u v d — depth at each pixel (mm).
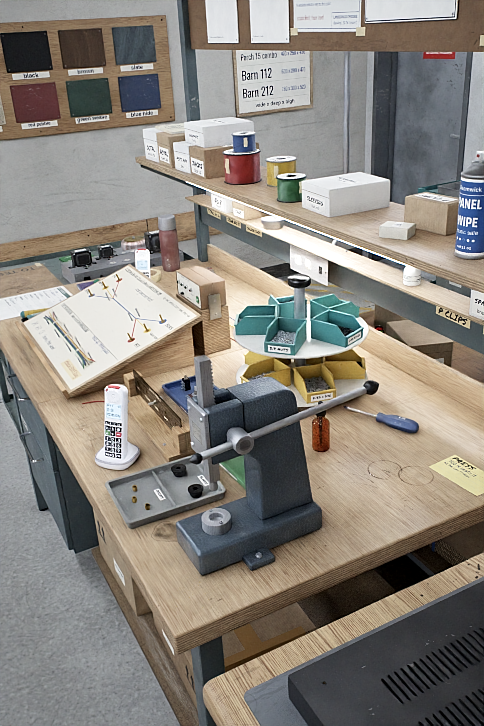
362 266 1856
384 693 951
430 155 5003
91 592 2493
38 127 4236
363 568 1273
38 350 2031
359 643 1027
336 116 5160
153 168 2480
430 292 1657
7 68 4045
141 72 4398
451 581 1193
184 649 1136
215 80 4647
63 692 2127
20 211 4374
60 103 4245
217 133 2175
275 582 1211
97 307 2165
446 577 1202
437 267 1322
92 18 4175
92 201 4556
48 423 1759
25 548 2725
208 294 1991
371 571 2261
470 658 995
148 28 4320
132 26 4275
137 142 4555
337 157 5289
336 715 925
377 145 5259
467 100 4375
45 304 2509
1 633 2349
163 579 1233
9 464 3262
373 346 1987
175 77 4520
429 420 1662
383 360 1962
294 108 4962
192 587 1211
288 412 1216
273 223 2208
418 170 5146
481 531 2302
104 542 2303
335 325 1661
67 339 2022
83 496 2366
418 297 1648
